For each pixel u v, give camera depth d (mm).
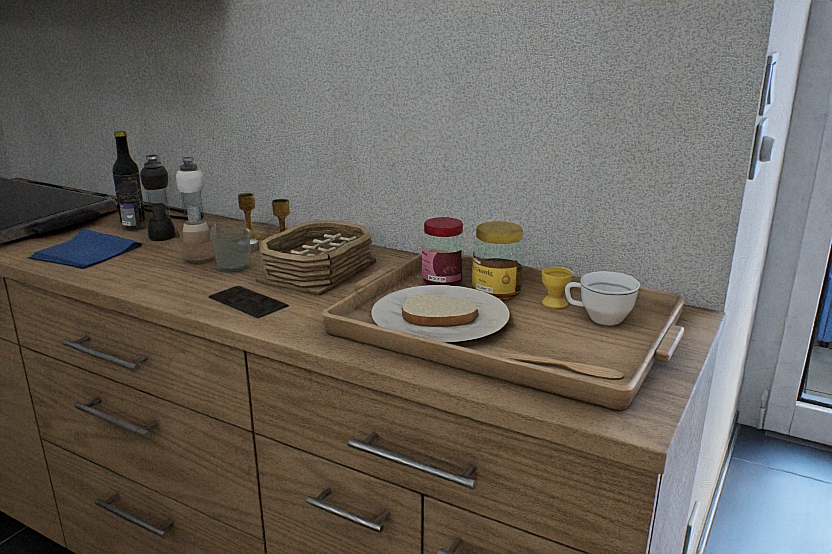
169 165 1707
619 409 879
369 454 1040
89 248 1423
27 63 1850
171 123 1659
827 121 1903
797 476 2051
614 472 847
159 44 1598
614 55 1129
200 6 1506
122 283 1267
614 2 1103
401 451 1007
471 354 955
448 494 989
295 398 1080
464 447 948
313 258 1206
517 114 1240
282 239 1318
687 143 1117
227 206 1655
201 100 1590
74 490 1521
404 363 995
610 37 1123
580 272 1276
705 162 1113
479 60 1242
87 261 1351
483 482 952
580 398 897
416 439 986
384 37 1317
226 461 1216
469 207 1345
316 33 1387
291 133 1495
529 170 1262
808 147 1959
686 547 1381
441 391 929
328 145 1458
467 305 1101
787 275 2093
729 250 1138
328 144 1457
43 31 1779
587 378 886
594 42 1137
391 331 1011
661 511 907
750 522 1871
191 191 1427
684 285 1192
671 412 879
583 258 1265
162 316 1166
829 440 2168
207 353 1148
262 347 1070
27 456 1580
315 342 1054
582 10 1130
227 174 1623
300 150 1498
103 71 1717
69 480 1517
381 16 1307
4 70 1908
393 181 1409
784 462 2114
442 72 1283
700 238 1154
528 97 1220
